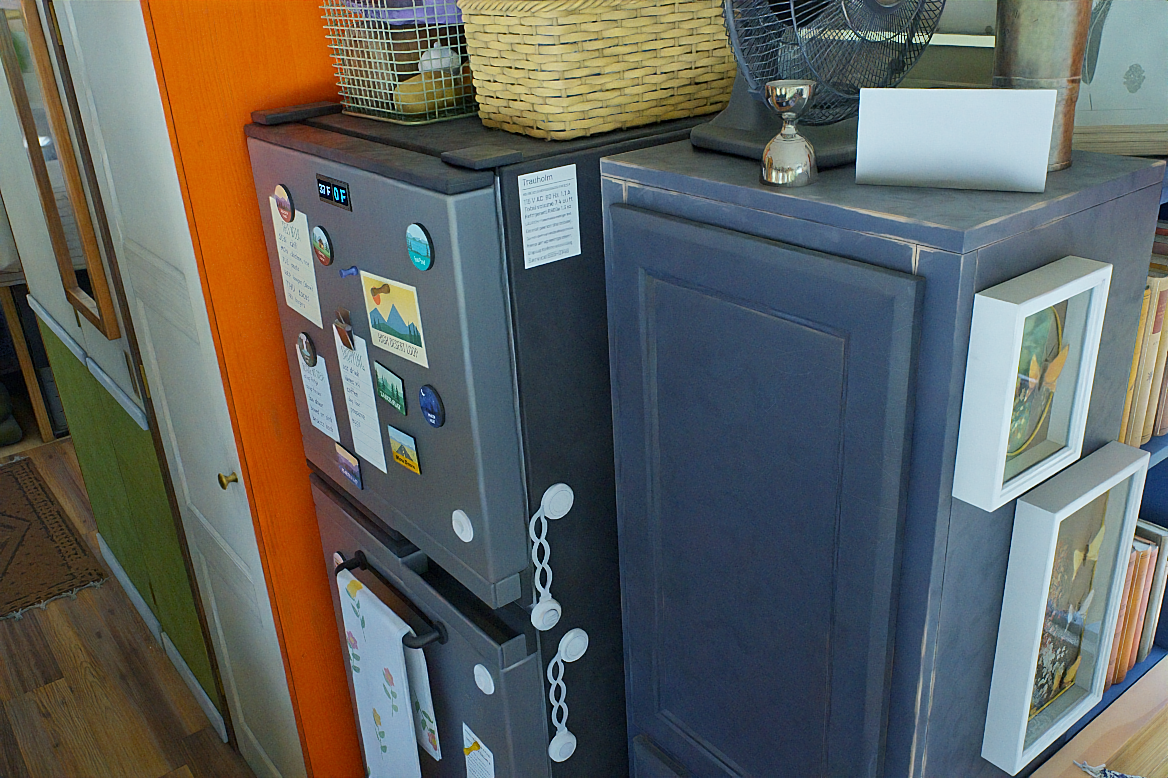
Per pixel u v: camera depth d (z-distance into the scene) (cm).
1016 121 81.2
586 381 120.9
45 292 273.2
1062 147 88.5
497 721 131.9
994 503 81.5
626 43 113.9
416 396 122.5
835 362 86.2
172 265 168.0
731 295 92.9
